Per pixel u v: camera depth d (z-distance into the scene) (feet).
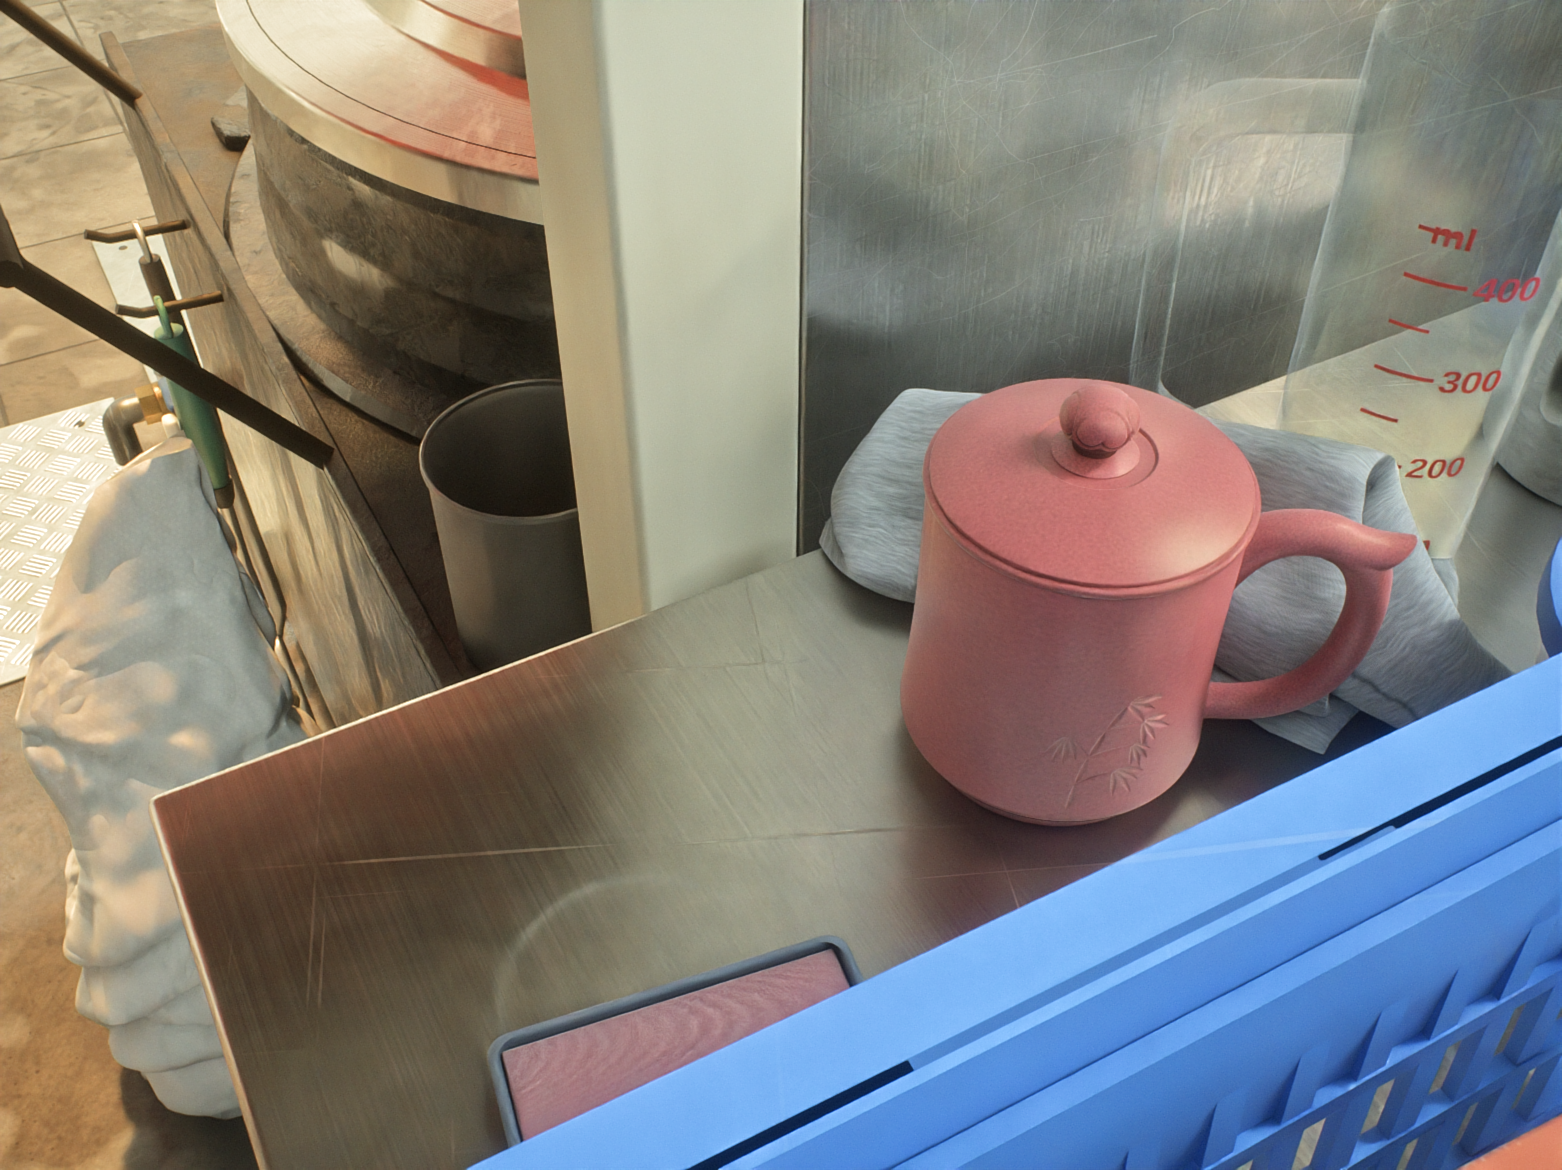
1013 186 1.765
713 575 1.925
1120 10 1.680
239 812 1.452
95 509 3.288
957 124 1.667
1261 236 2.043
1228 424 1.505
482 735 1.522
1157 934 0.627
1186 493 1.255
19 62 8.971
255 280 3.240
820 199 1.638
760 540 1.927
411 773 1.487
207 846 1.423
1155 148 1.841
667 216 1.554
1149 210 1.903
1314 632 1.437
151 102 3.926
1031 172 1.765
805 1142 0.563
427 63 2.763
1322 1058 0.758
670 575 1.886
